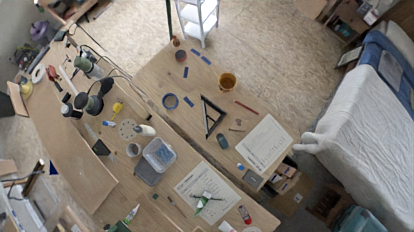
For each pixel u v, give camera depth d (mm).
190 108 913
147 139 815
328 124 1140
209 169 785
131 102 793
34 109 835
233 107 916
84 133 814
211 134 884
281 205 1492
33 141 1605
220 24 1964
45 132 803
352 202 1086
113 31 1954
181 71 961
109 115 840
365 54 1247
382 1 1094
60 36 943
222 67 1833
